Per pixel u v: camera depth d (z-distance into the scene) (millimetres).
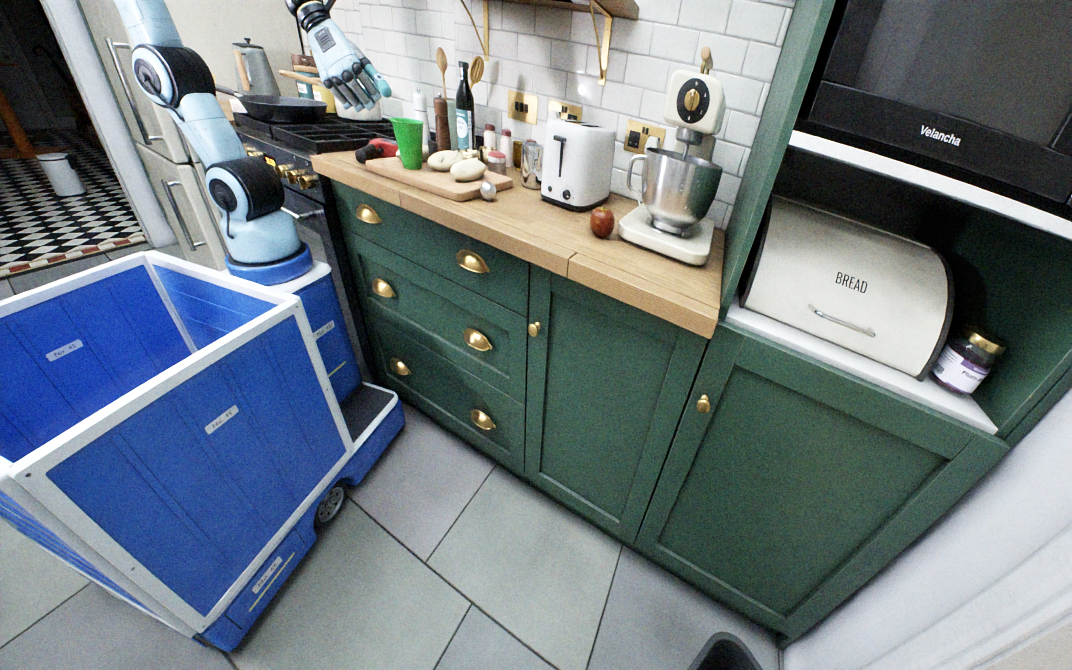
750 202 582
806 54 409
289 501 774
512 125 1213
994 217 584
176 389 509
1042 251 470
